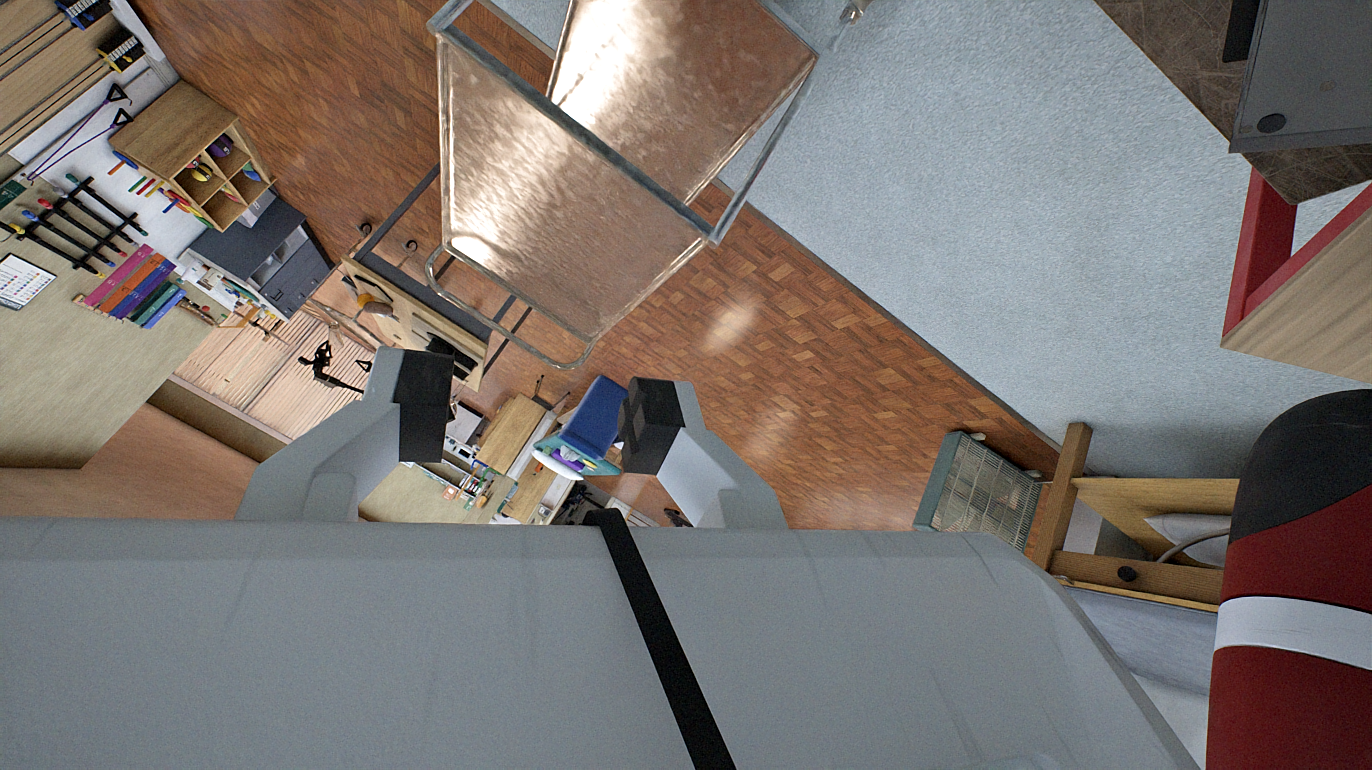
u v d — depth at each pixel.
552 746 0.064
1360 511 0.319
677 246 1.062
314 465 0.087
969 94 1.311
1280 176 0.387
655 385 0.130
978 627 0.097
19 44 2.808
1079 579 1.837
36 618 0.057
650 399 0.126
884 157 1.573
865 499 4.240
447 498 11.948
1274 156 0.379
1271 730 0.294
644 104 1.511
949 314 1.998
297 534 0.072
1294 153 0.372
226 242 4.959
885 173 1.617
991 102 1.302
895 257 1.888
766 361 3.054
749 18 1.156
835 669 0.082
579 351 4.620
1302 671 0.297
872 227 1.822
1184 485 1.737
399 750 0.059
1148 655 1.829
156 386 5.729
